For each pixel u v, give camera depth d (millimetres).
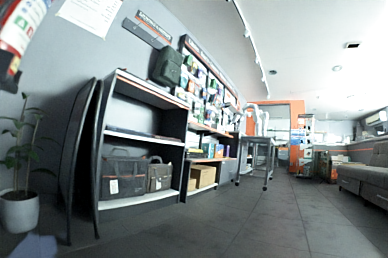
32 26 244
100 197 695
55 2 554
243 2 1249
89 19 787
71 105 776
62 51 679
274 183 2249
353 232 497
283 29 1476
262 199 1410
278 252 508
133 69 1189
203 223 865
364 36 990
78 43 762
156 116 1424
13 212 293
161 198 1040
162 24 1441
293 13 1182
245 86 3458
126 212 778
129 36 1116
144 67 1289
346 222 629
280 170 4219
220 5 1356
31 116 558
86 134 616
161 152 1410
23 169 502
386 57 1061
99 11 836
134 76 864
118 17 992
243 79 3122
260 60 2298
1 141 412
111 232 580
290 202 1251
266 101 4161
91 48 851
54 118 682
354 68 1592
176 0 1345
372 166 1119
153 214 906
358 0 681
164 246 569
